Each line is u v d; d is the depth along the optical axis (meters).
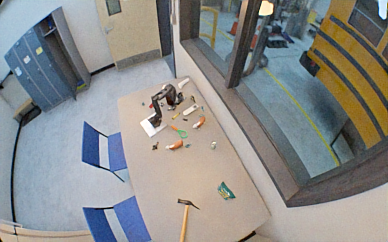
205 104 1.262
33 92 1.387
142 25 2.077
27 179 1.042
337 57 1.403
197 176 0.923
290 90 2.599
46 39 1.059
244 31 0.625
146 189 0.843
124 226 0.871
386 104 0.751
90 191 1.335
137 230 0.873
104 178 1.470
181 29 1.255
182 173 0.928
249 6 0.504
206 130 1.121
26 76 1.072
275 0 1.531
